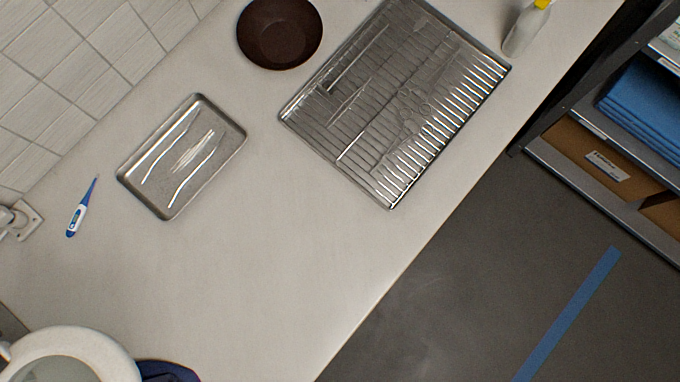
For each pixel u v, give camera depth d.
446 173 1.008
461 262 1.859
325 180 1.006
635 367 1.775
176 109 1.041
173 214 0.990
